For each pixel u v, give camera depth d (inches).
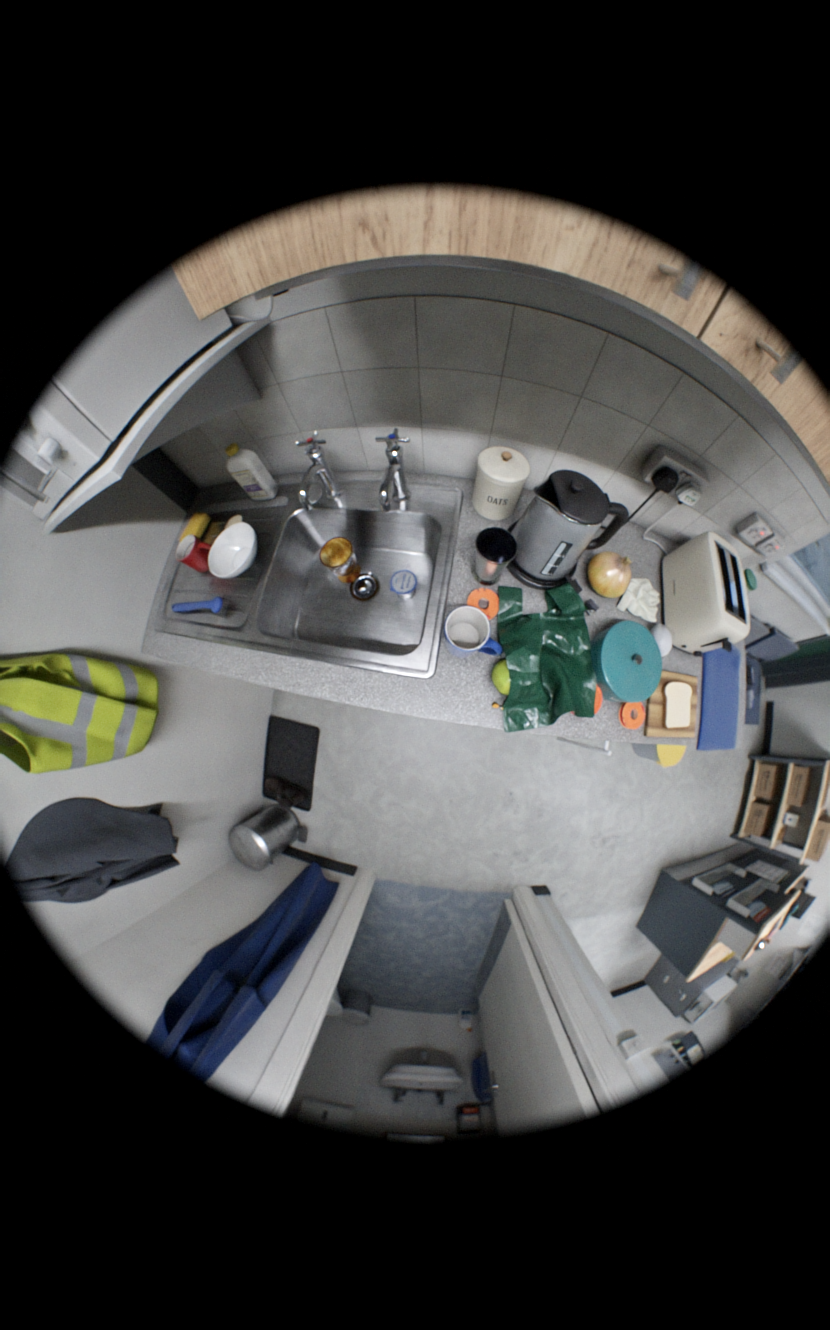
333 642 29.00
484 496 20.99
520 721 21.04
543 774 54.75
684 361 5.71
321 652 21.96
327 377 13.29
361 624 29.24
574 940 31.09
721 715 20.73
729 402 6.12
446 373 13.08
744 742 54.03
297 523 25.17
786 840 28.24
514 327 8.50
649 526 23.34
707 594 16.05
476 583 22.77
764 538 14.44
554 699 20.28
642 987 37.20
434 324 9.09
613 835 52.20
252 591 23.06
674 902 38.85
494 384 13.45
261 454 21.28
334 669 21.86
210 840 34.61
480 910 50.16
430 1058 23.70
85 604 13.18
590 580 21.32
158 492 18.98
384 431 19.30
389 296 6.97
